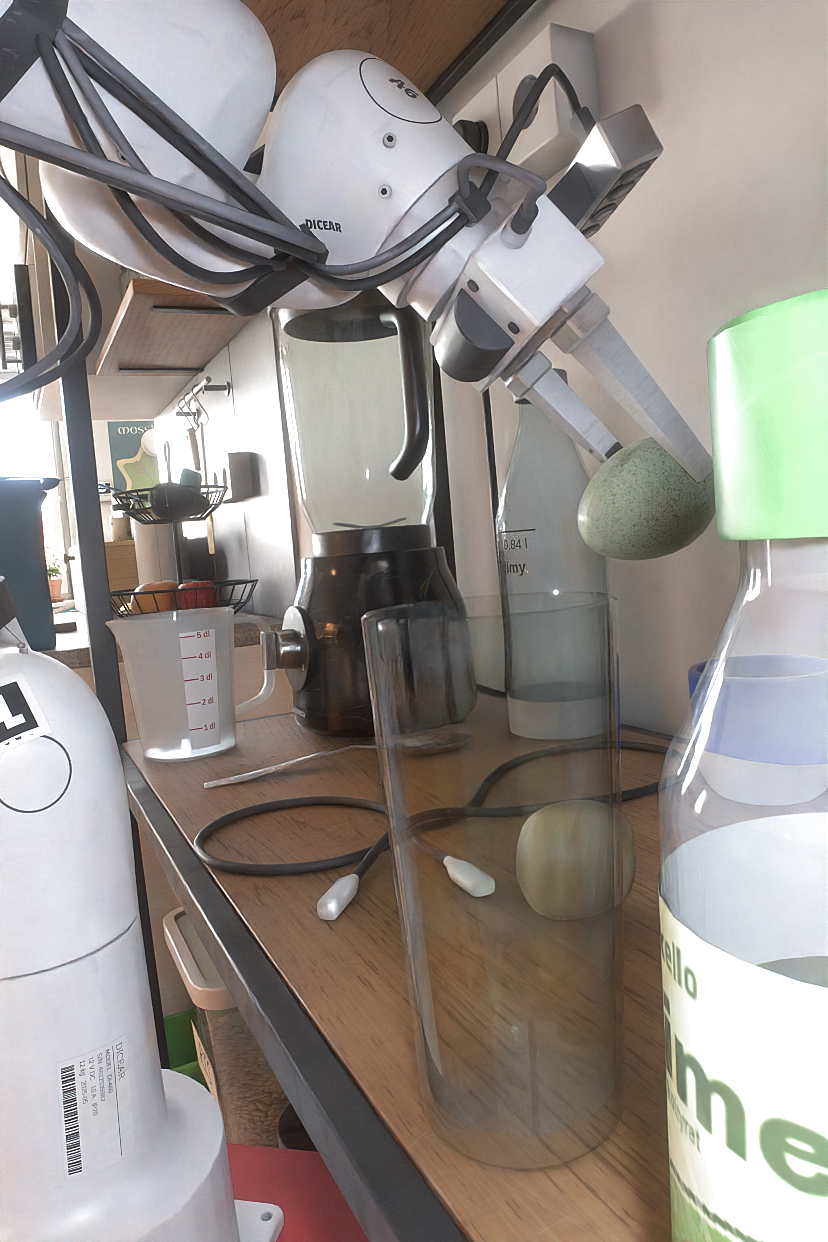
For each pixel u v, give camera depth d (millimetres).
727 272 547
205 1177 311
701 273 567
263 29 329
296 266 397
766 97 502
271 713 1402
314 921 357
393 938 336
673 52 562
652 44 578
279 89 776
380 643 661
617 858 325
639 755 572
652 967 296
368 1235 207
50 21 270
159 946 1335
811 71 472
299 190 383
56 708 288
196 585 1415
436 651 677
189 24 302
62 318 712
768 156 507
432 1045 261
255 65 322
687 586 616
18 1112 283
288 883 401
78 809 289
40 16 267
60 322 711
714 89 536
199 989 616
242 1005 317
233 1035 732
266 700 1397
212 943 360
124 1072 304
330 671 672
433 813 448
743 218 530
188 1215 299
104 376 1834
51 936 284
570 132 625
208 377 1615
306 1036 272
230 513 1755
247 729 765
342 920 356
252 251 398
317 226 392
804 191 488
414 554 682
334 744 680
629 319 637
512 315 361
